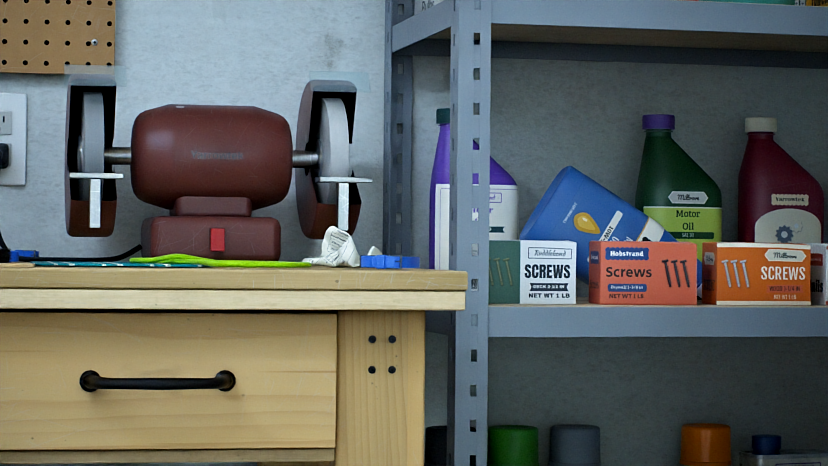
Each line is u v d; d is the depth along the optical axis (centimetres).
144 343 191.7
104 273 187.2
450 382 218.5
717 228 252.8
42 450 191.4
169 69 250.6
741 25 223.8
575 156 261.5
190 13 251.1
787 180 254.2
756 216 254.0
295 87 253.9
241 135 231.6
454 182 217.8
